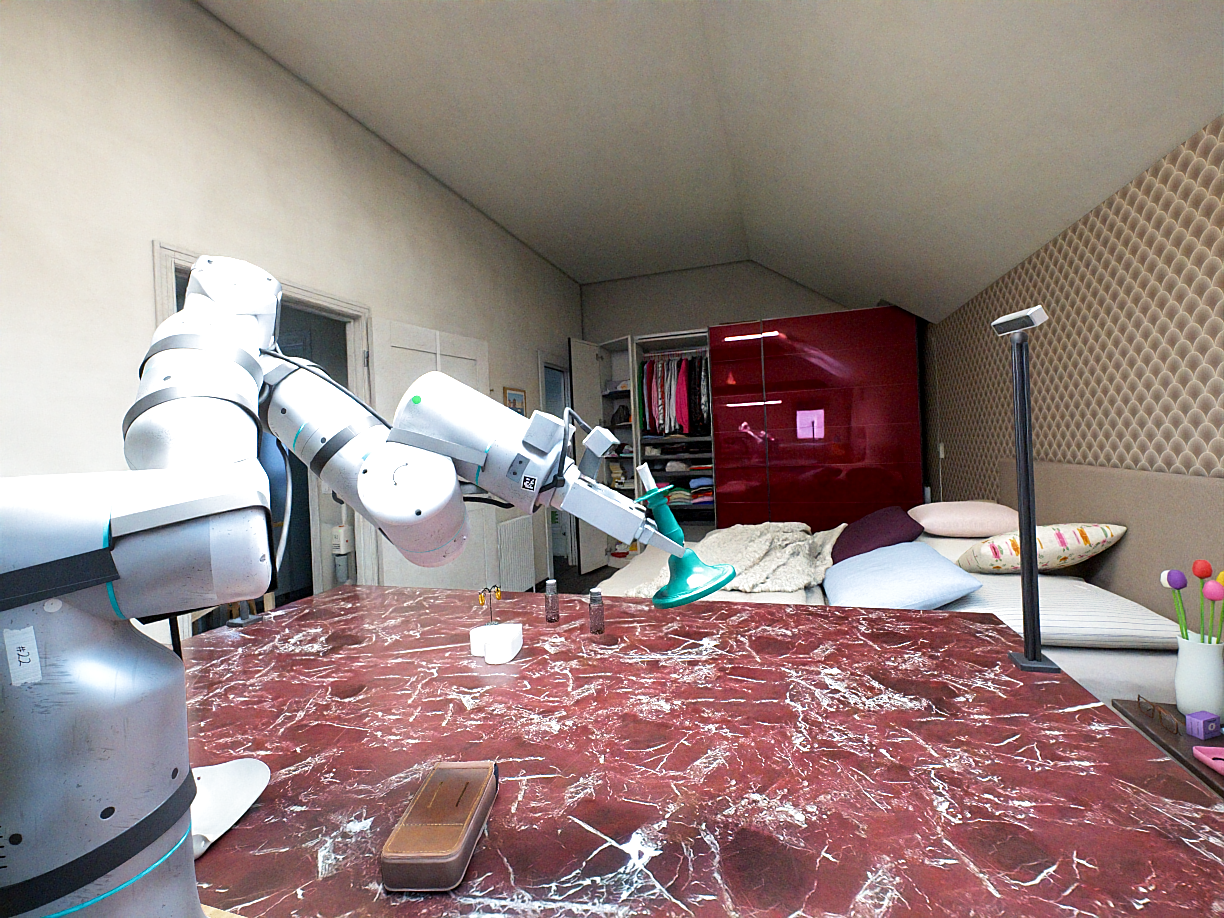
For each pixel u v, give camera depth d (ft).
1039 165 6.838
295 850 1.973
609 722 2.779
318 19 7.450
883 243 11.473
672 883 1.751
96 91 5.992
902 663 3.326
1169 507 5.539
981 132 6.849
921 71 6.443
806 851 1.860
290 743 2.713
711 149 11.248
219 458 1.576
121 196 6.179
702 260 18.204
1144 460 6.252
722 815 2.056
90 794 1.257
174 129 6.757
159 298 6.474
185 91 6.903
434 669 3.554
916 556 6.615
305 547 16.471
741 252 17.589
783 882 1.735
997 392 10.476
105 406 5.949
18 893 1.196
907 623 4.010
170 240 6.658
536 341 16.460
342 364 11.117
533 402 16.088
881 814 2.023
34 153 5.467
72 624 1.274
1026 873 1.728
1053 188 7.091
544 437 1.928
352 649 3.986
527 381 15.769
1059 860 1.774
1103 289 6.899
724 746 2.516
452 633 4.237
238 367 1.934
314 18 7.430
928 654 3.442
